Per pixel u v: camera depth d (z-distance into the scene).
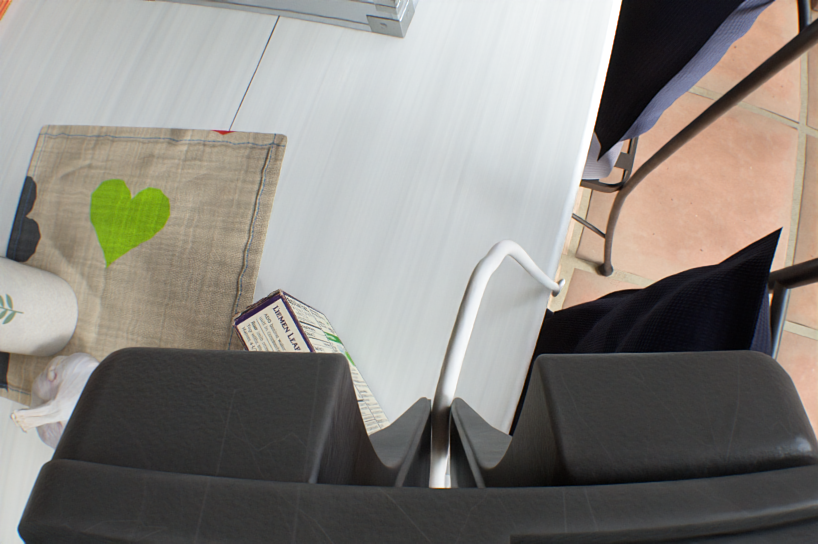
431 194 0.339
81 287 0.357
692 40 0.406
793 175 1.061
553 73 0.344
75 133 0.380
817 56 1.099
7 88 0.402
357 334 0.330
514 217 0.331
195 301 0.344
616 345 0.310
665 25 0.420
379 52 0.361
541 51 0.348
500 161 0.338
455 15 0.360
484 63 0.351
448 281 0.329
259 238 0.346
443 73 0.353
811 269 0.271
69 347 0.350
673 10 0.402
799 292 1.019
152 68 0.382
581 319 0.396
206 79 0.374
